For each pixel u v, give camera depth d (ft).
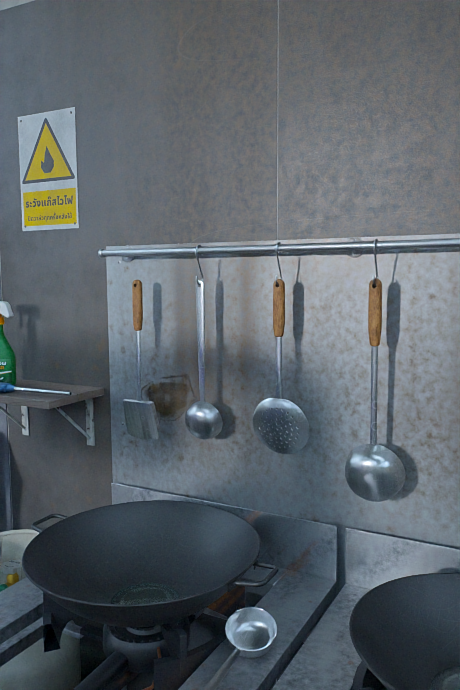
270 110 4.246
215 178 4.501
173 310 4.775
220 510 4.440
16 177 5.435
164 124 4.660
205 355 4.679
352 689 3.111
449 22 3.657
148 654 3.689
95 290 5.141
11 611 3.883
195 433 4.502
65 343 5.359
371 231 4.001
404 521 4.077
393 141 3.878
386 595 3.444
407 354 3.957
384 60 3.854
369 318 3.828
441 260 3.800
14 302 5.603
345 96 3.992
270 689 4.721
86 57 4.942
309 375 4.293
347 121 4.003
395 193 3.905
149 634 3.829
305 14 4.062
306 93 4.113
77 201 5.130
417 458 3.994
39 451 5.644
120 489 5.085
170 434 4.908
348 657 3.394
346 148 4.023
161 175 4.719
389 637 3.266
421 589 3.538
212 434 4.471
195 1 4.433
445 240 3.565
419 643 3.322
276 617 3.798
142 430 4.808
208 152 4.507
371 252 4.001
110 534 4.414
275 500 4.519
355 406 4.157
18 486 5.824
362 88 3.936
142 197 4.823
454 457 3.883
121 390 5.099
